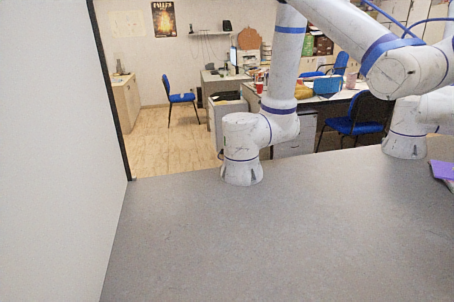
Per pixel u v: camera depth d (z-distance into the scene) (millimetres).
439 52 529
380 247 782
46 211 471
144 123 4446
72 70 694
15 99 422
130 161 3096
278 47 992
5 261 351
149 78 5126
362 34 579
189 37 4961
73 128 648
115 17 4612
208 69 4700
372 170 1200
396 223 873
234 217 943
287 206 986
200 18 4865
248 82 3373
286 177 1181
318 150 3114
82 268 593
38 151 471
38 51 520
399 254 755
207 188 1130
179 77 5221
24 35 475
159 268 752
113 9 4560
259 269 731
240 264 750
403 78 499
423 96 809
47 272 449
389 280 680
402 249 771
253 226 894
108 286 705
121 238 873
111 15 4589
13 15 448
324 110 2991
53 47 594
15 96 423
